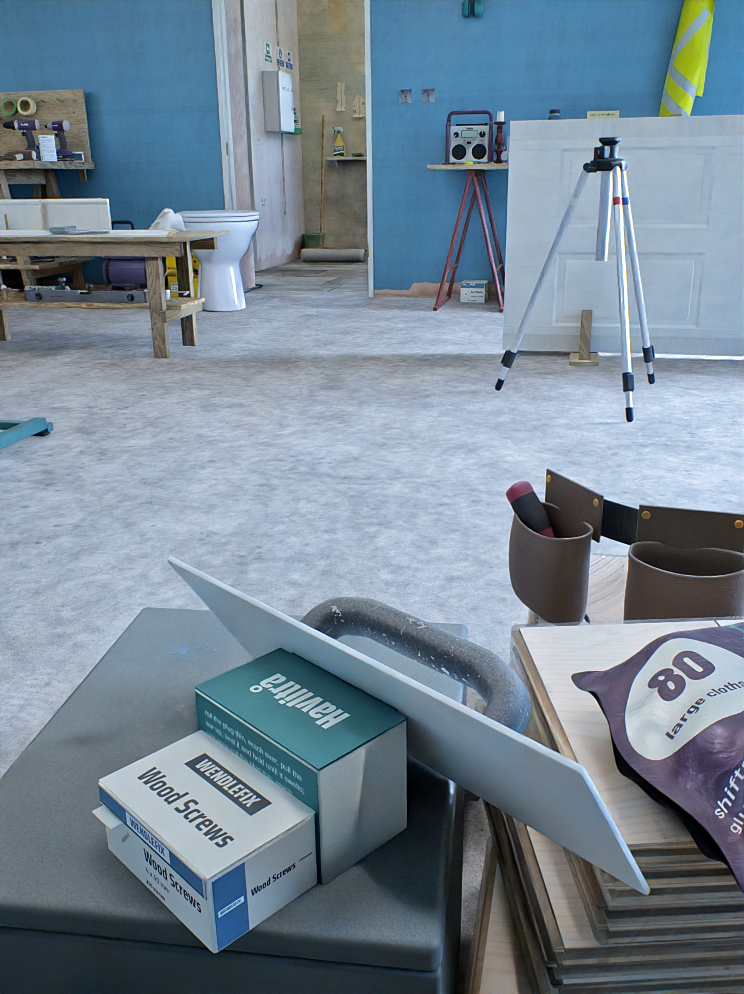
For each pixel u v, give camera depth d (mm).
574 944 571
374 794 528
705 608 989
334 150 8471
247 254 6369
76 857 539
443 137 5473
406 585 1730
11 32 5849
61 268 5913
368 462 2478
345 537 1964
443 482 2308
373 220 5728
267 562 1842
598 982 580
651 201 3611
